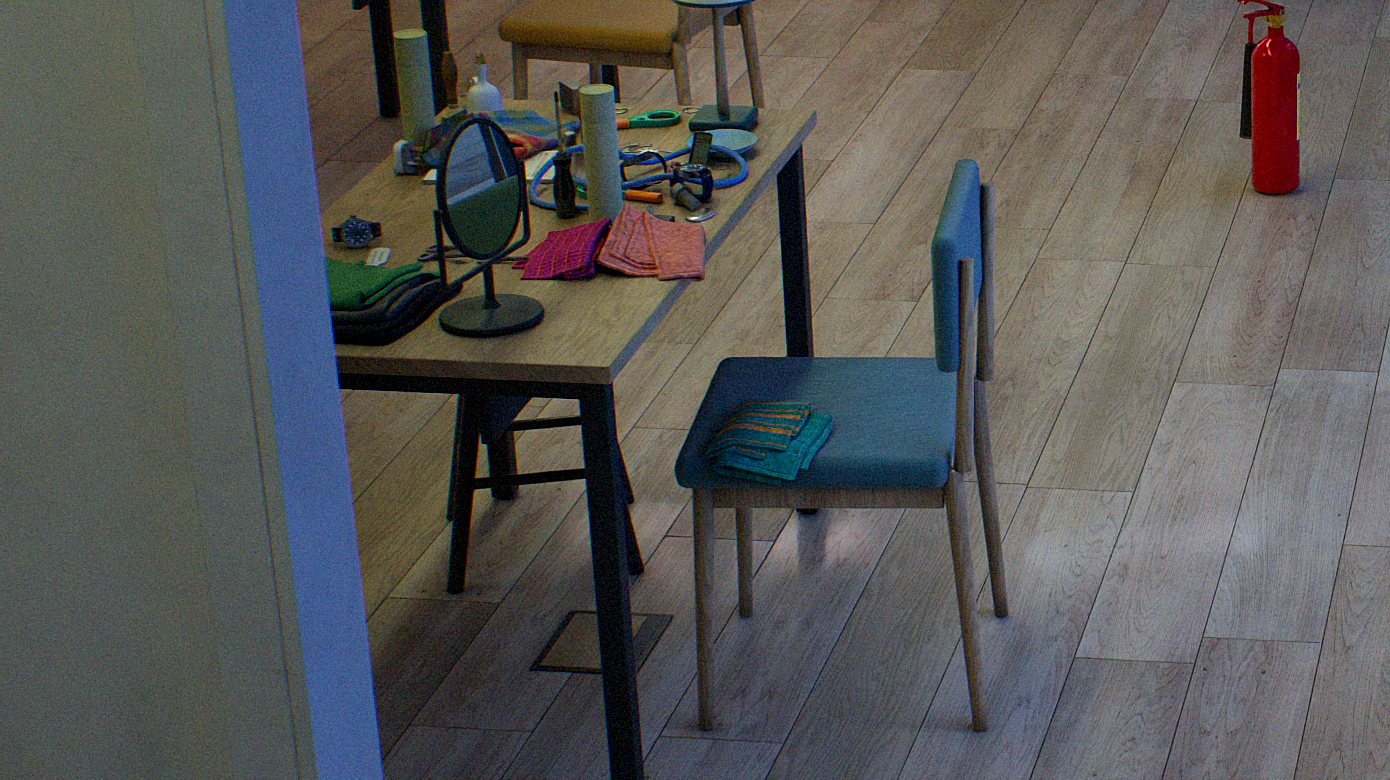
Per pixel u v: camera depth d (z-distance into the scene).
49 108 2.347
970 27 8.786
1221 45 8.636
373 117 8.012
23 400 2.436
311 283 2.467
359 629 2.591
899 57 8.515
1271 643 5.342
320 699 2.517
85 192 2.368
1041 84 8.293
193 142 2.332
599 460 4.574
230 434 2.415
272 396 2.403
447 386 4.563
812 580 5.559
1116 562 5.630
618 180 5.014
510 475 5.502
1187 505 5.856
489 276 4.626
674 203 5.134
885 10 8.942
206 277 2.370
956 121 7.997
